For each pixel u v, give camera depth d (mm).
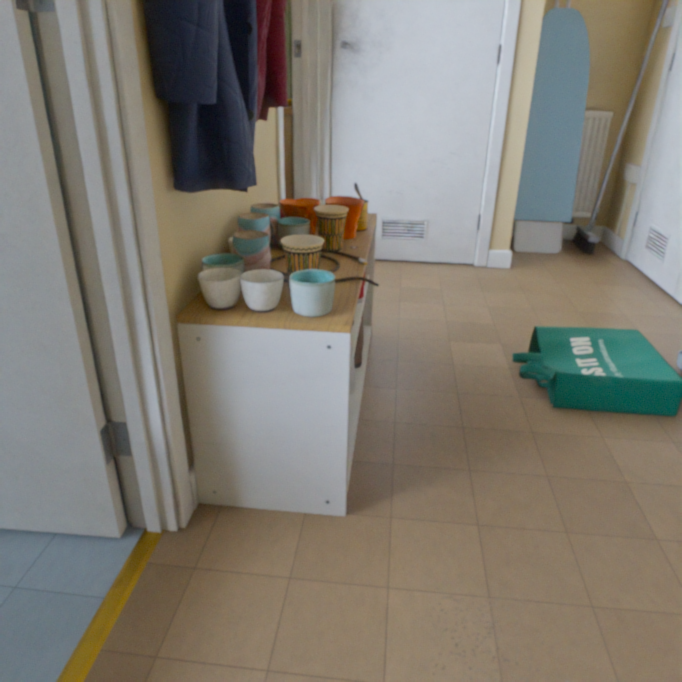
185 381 1112
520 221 3132
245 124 1029
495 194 2733
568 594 1042
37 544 1127
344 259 1398
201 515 1215
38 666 891
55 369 971
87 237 905
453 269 2842
